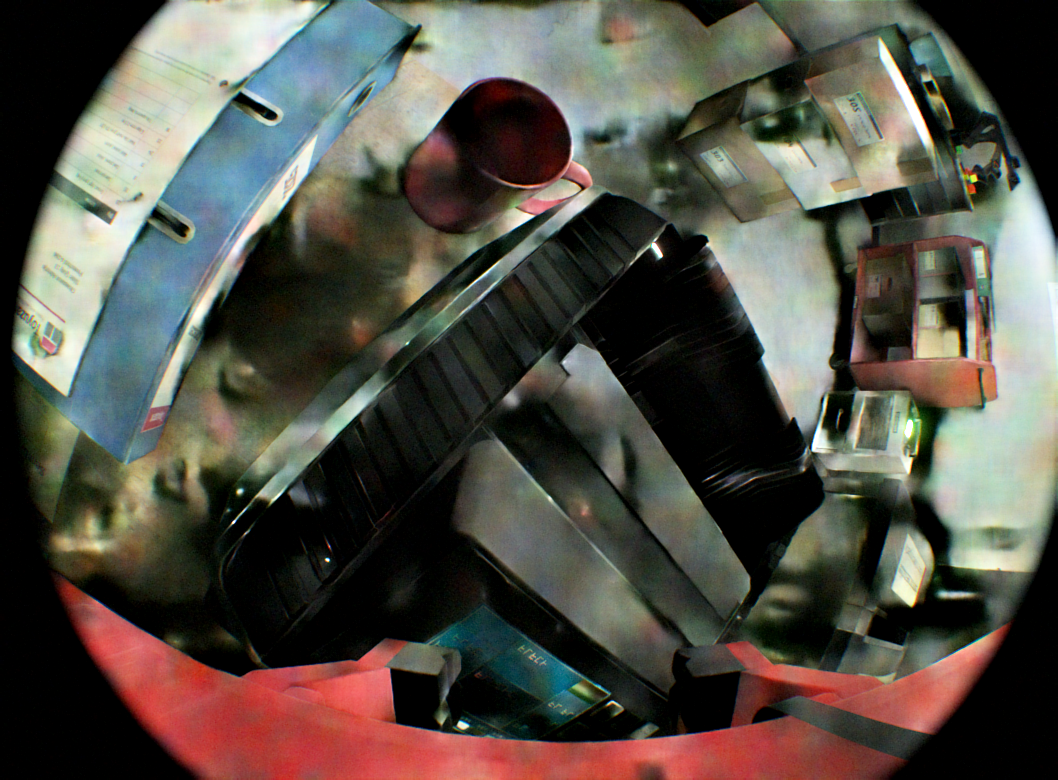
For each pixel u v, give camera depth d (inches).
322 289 11.76
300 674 2.22
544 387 7.71
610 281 8.16
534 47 50.65
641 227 8.64
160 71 6.33
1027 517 44.13
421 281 13.21
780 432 10.08
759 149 54.98
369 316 12.44
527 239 8.36
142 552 8.65
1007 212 65.85
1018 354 57.34
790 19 86.56
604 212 8.74
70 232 5.61
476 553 5.44
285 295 11.23
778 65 85.44
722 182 64.11
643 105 59.63
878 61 32.99
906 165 40.81
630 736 7.21
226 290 9.91
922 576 22.19
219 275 8.40
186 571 9.34
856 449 69.59
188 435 9.75
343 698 2.31
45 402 7.09
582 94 54.13
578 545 7.54
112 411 6.55
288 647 5.22
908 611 21.05
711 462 11.05
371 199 12.42
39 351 5.27
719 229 66.24
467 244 13.93
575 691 6.45
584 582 7.01
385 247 12.66
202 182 7.54
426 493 6.54
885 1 62.14
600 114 55.46
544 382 7.71
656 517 8.65
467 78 46.07
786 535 11.24
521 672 6.07
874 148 42.65
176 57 6.50
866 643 16.27
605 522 8.29
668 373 10.09
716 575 9.63
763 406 9.98
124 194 6.36
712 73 69.65
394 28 9.62
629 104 58.23
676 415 10.65
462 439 6.79
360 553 6.01
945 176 74.75
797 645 16.74
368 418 6.62
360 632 5.29
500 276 7.89
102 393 6.42
